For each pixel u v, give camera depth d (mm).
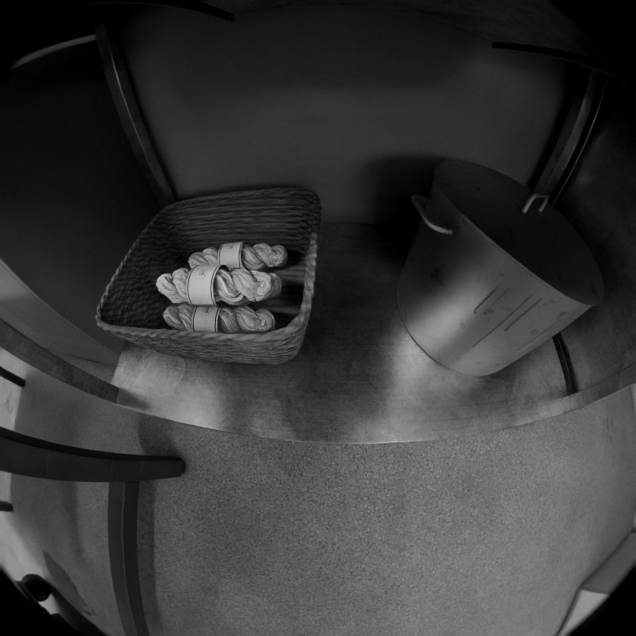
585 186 233
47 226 206
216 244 519
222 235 498
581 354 312
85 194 277
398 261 515
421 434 326
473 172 269
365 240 553
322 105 347
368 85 298
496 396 345
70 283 289
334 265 510
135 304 366
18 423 414
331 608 270
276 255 450
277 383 378
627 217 137
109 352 431
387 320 435
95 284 359
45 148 133
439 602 241
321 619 249
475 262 220
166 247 444
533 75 144
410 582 296
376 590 295
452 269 258
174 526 373
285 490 445
